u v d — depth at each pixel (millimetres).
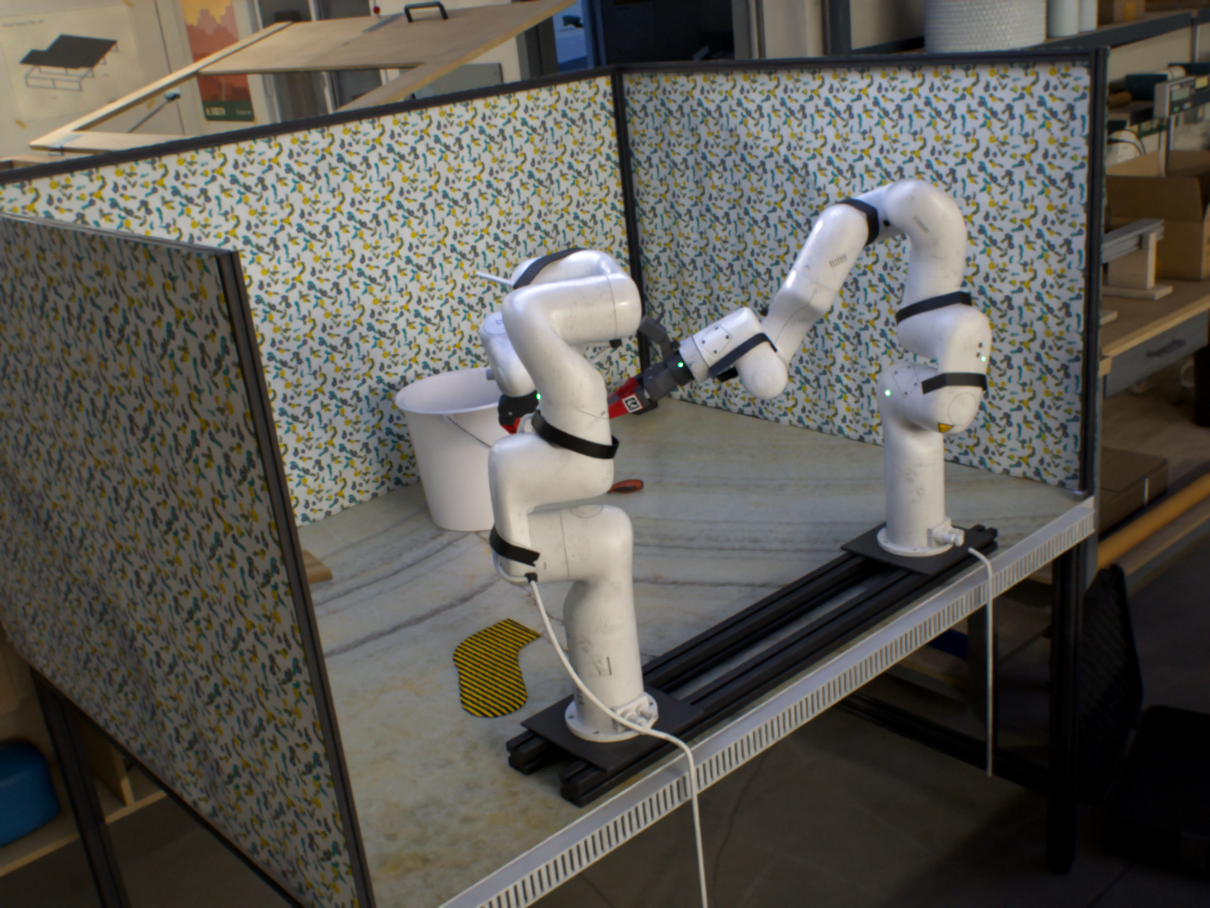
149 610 1647
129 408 1462
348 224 2601
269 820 1570
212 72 3753
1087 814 2851
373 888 1560
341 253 2601
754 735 1809
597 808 1665
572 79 2865
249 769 1563
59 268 1487
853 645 1977
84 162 2215
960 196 2407
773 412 2945
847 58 2467
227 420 1271
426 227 2719
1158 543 3592
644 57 7831
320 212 2551
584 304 1601
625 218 3076
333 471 2692
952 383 1961
